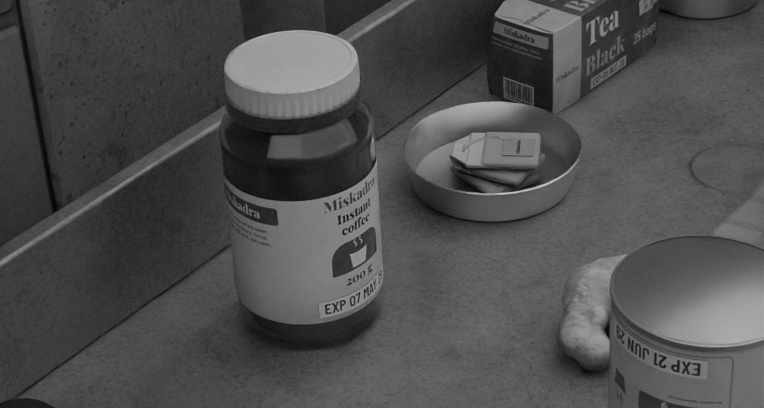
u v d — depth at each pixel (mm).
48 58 1191
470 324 1009
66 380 984
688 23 1319
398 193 1134
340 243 960
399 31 1174
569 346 959
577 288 978
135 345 1008
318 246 955
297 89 911
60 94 1211
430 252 1074
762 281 831
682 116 1201
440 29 1216
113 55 1243
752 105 1209
